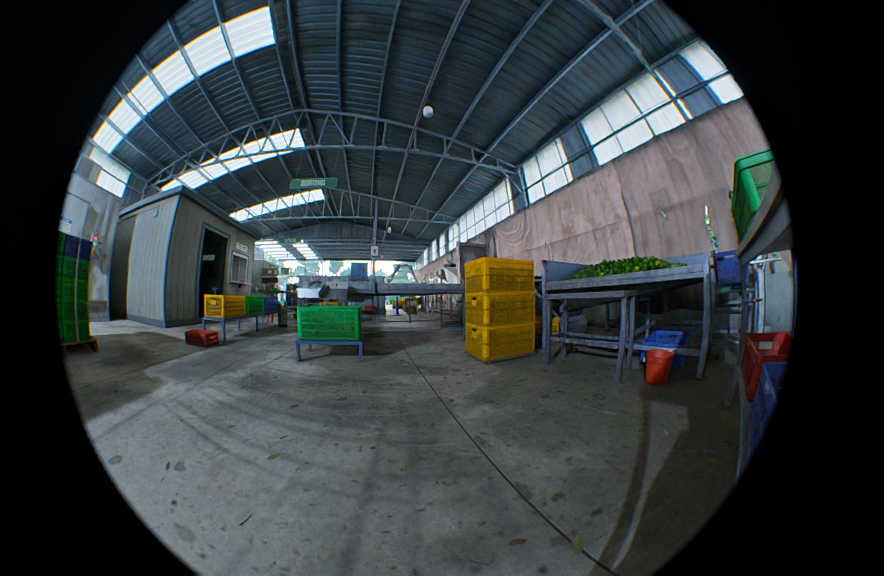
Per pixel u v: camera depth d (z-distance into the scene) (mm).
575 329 2222
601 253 2811
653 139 1352
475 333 1884
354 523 276
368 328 4004
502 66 2266
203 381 784
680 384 519
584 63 1485
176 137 1824
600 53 1103
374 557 175
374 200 9081
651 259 1184
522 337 1821
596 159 2686
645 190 1776
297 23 1182
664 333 1107
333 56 2230
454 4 1145
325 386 1193
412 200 8594
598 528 134
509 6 967
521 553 158
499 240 5995
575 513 222
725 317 656
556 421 713
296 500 302
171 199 1710
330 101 3536
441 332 3541
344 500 355
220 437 421
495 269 1781
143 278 1450
